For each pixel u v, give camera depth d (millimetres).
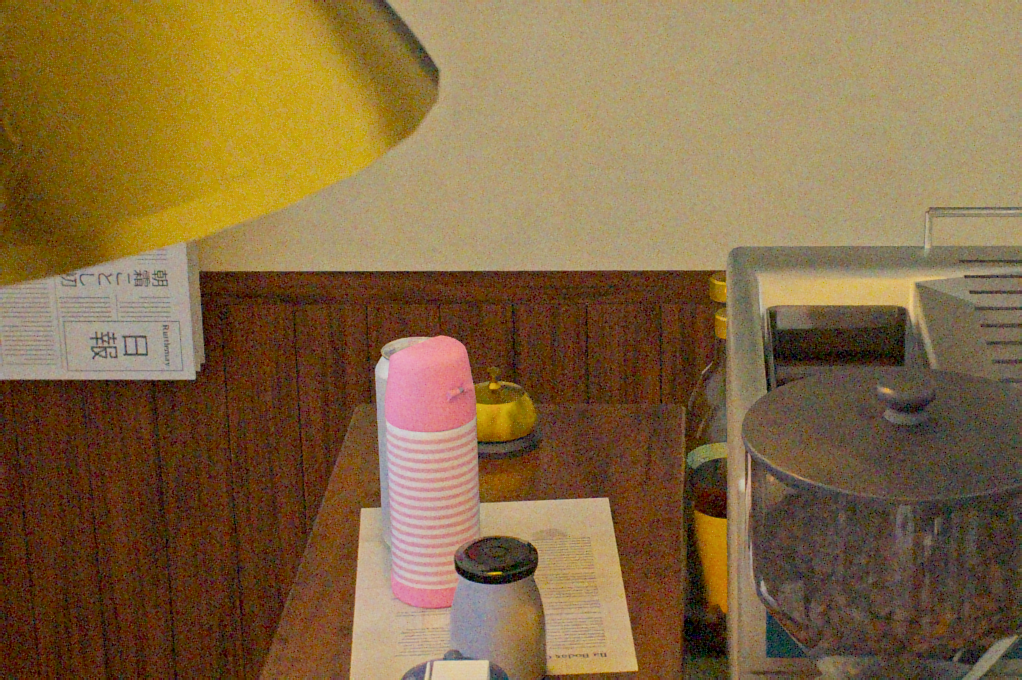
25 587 3406
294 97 347
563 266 3218
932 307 1639
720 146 3155
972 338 1580
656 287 3217
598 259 3212
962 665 1209
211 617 3407
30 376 3211
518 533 1889
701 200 3179
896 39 3098
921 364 1644
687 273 3209
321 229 3218
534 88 3142
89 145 317
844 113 3132
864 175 3157
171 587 3395
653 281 3215
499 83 3142
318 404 3295
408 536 1752
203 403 3304
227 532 3364
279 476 3332
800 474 1171
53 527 3374
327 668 1683
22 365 3206
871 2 3084
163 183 321
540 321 3241
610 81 3134
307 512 3348
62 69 320
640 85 3134
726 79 3126
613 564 1833
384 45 382
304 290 3243
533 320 3241
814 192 3168
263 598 3393
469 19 3117
